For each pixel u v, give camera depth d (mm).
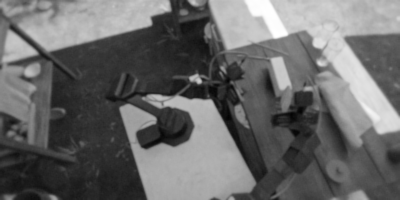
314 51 1000
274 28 1336
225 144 1039
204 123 1095
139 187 1671
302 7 2307
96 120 1951
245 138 1296
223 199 938
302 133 591
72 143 1876
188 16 2126
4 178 1784
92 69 2203
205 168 1000
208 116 1109
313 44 1018
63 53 2330
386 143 801
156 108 923
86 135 1897
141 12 2493
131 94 716
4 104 1202
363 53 2000
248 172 976
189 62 2133
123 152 1801
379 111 854
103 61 2234
